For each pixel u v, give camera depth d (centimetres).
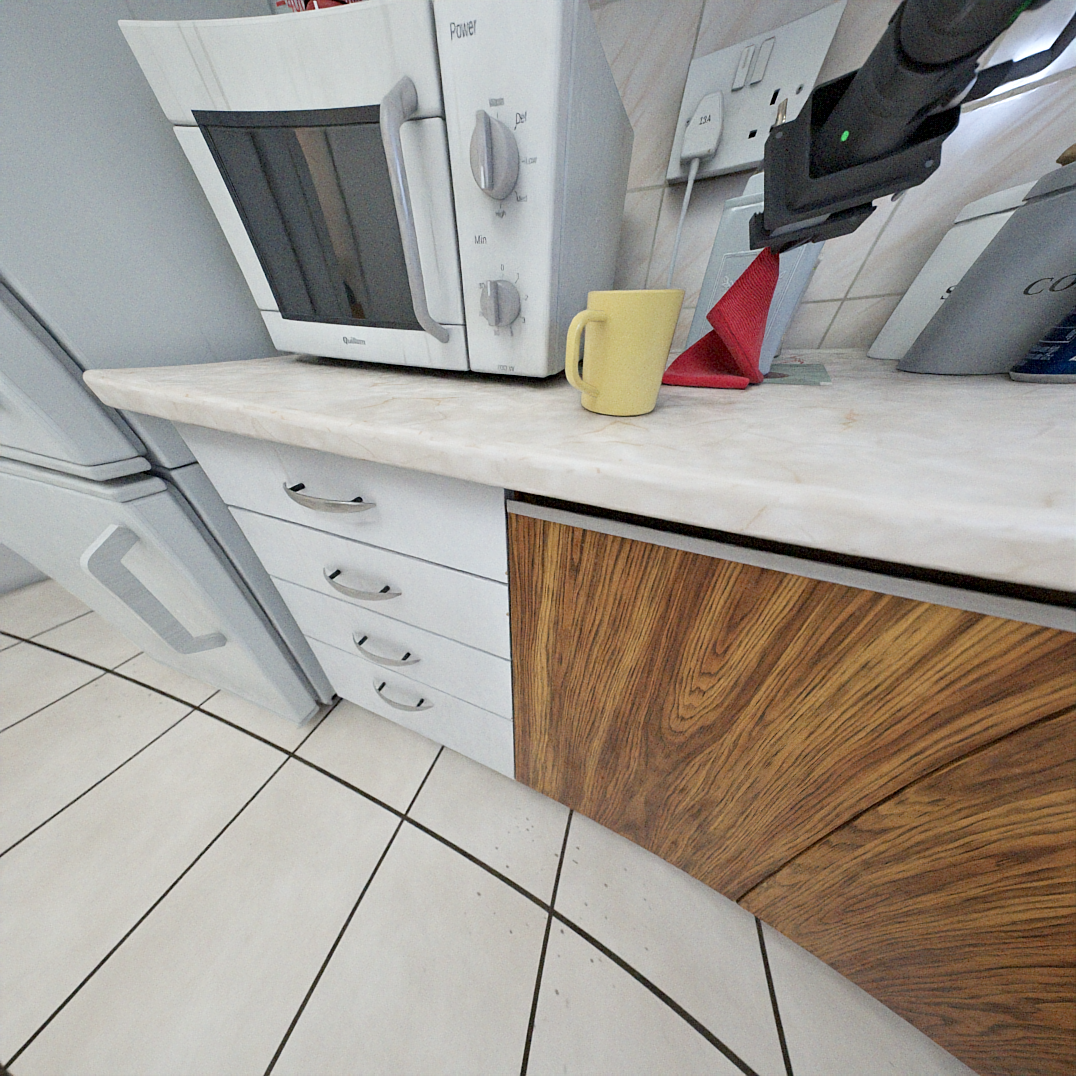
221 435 46.4
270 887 70.6
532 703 53.6
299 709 85.3
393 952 63.9
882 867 41.6
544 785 68.8
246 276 49.7
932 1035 54.6
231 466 49.5
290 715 85.0
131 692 103.0
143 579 66.1
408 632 56.7
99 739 93.8
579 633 40.6
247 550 65.6
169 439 53.1
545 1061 57.2
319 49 34.4
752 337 39.5
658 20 52.5
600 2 53.7
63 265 44.4
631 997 60.8
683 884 69.9
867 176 29.8
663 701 41.4
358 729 92.1
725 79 50.0
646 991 61.3
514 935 64.8
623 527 30.5
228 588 64.3
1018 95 47.9
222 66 38.4
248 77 37.8
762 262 38.2
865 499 20.0
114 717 97.8
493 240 35.6
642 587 33.5
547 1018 59.3
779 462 24.0
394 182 32.6
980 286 40.2
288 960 64.3
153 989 64.3
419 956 63.5
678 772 48.1
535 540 35.5
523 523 34.9
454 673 58.3
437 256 38.4
